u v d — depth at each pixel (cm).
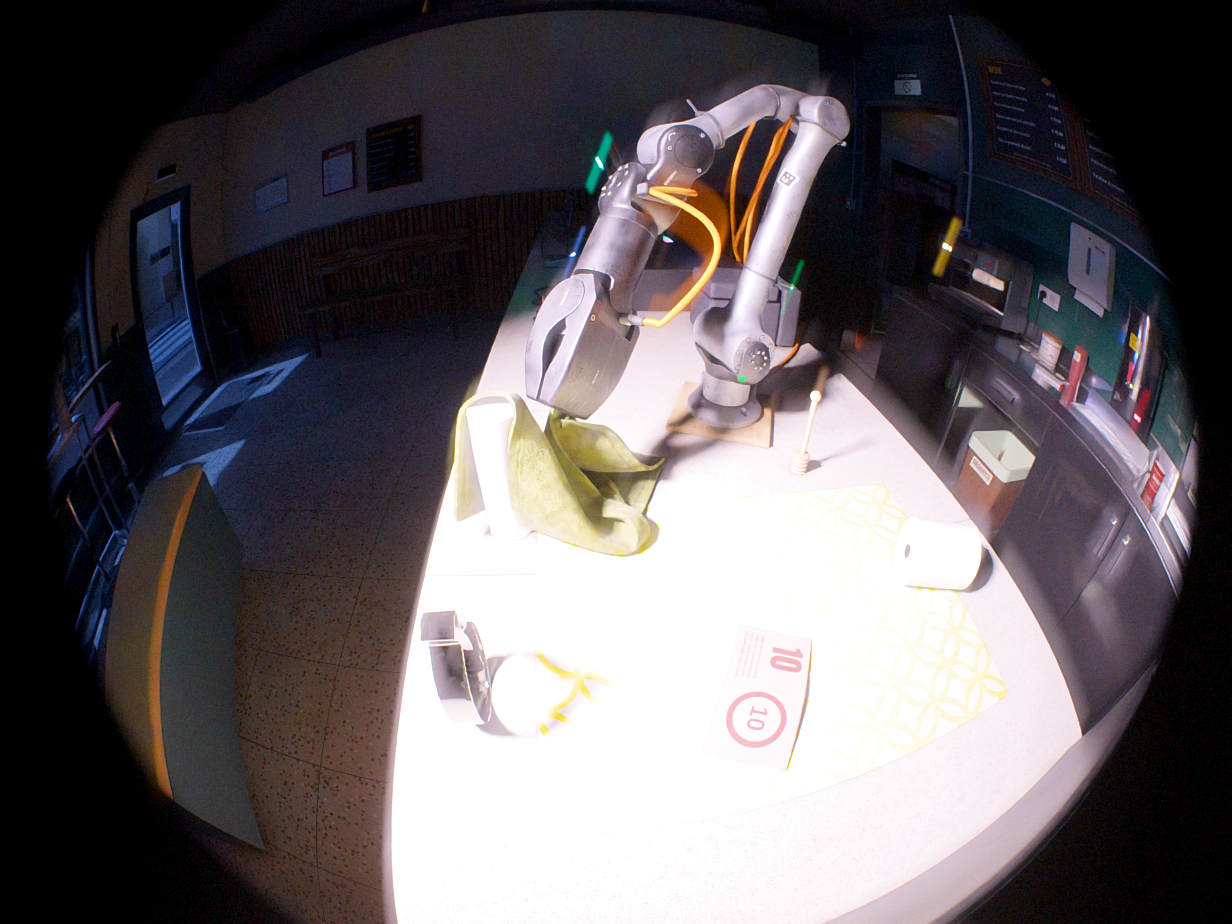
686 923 16.2
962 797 19.7
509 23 225.6
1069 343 120.0
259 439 230.3
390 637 134.2
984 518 143.9
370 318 361.9
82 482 104.5
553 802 24.7
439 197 312.6
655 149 40.7
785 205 49.3
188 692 64.3
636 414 66.2
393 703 114.1
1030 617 33.3
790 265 377.9
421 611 37.8
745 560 43.8
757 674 32.8
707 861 20.7
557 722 30.1
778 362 83.0
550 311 42.6
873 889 15.3
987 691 27.7
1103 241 70.9
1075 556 85.0
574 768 27.1
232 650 106.2
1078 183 74.0
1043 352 125.0
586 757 27.9
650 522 48.3
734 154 315.8
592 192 327.9
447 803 23.5
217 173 222.8
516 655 35.0
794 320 85.4
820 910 15.1
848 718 29.1
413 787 24.1
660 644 36.3
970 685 28.9
